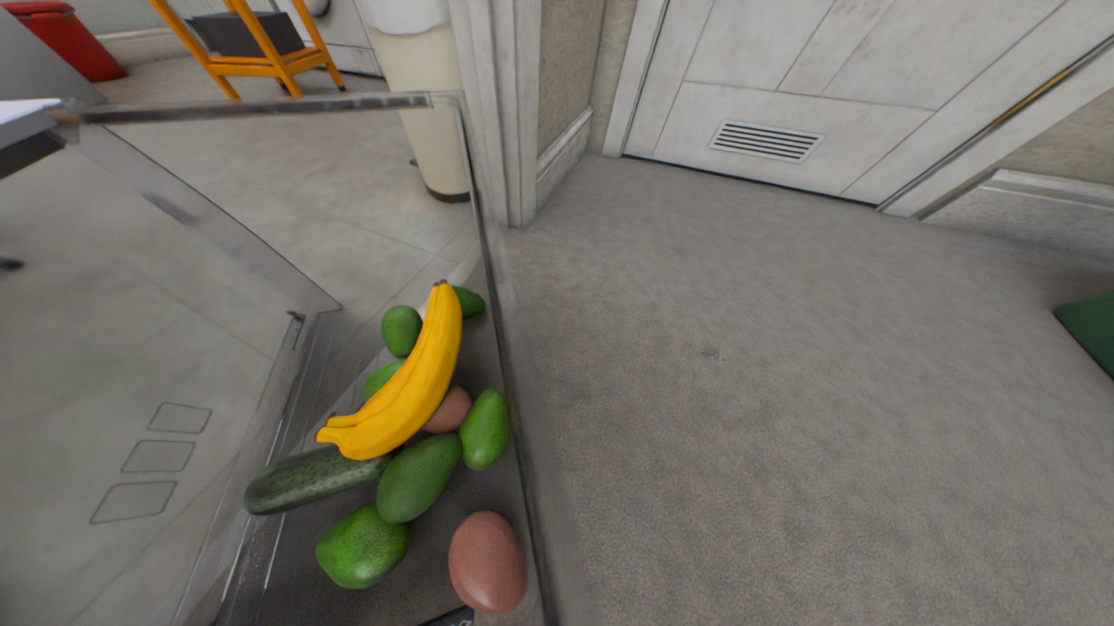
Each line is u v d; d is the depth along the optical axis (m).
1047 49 0.400
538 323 0.427
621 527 0.273
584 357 0.390
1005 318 0.438
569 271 0.499
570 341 0.407
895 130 0.524
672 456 0.313
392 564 0.196
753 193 0.673
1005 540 0.268
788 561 0.258
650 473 0.302
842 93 0.519
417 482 0.203
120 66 1.288
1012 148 0.473
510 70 0.345
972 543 0.267
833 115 0.544
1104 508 0.285
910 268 0.509
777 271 0.502
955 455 0.315
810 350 0.400
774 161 0.643
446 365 0.239
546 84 0.441
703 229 0.580
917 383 0.369
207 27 0.873
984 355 0.396
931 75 0.461
